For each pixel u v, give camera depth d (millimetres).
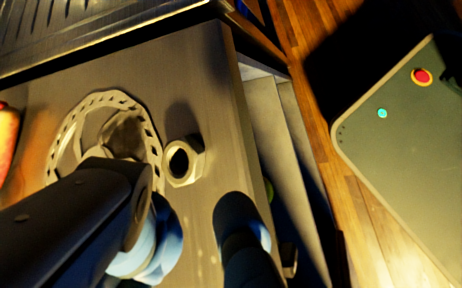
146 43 235
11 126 252
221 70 190
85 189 51
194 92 193
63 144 233
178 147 167
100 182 55
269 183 460
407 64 632
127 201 57
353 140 622
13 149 253
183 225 159
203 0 237
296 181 453
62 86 266
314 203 710
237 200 107
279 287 70
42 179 228
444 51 608
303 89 939
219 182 160
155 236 84
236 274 75
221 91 183
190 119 186
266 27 901
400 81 625
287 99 854
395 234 681
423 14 858
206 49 203
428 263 630
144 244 71
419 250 647
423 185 533
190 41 213
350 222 734
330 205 771
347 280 481
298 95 939
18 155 255
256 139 512
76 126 231
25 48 350
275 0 1136
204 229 153
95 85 244
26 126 267
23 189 234
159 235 88
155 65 220
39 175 231
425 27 841
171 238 90
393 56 851
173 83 205
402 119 594
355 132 626
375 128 611
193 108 188
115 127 209
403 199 539
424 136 564
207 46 204
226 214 101
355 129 629
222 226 97
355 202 747
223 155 165
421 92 598
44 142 245
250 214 99
